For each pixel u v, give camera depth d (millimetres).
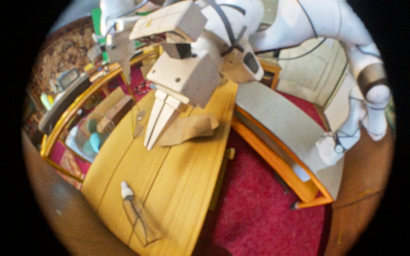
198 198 179
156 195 179
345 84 589
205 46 96
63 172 103
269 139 580
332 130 877
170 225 142
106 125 605
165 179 202
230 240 428
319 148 368
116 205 149
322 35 59
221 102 356
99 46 124
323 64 775
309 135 433
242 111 587
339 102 758
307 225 367
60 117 135
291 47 130
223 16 62
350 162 280
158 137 133
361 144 203
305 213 439
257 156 798
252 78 135
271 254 302
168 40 67
